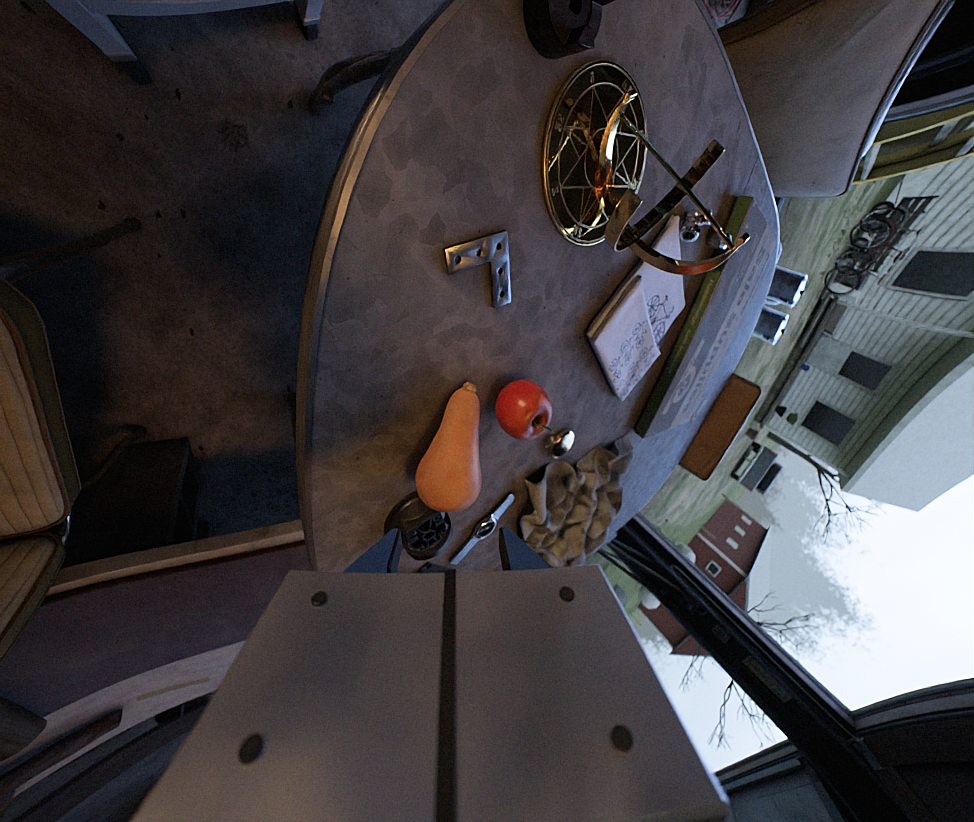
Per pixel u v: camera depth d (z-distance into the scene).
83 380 0.603
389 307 0.230
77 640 0.455
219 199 0.619
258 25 0.503
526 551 0.170
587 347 0.399
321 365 0.222
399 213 0.201
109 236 0.458
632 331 0.420
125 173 0.500
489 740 0.069
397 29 0.630
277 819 0.052
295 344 0.886
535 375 0.367
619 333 0.400
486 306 0.279
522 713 0.075
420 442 0.315
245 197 0.648
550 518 0.572
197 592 0.562
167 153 0.523
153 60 0.455
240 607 0.648
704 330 0.535
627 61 0.227
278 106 0.593
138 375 0.673
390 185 0.189
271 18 0.507
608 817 0.054
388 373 0.257
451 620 0.103
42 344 0.312
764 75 0.382
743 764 1.785
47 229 0.476
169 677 0.635
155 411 0.734
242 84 0.537
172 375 0.725
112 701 0.572
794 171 0.502
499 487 0.445
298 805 0.054
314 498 0.274
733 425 1.003
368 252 0.202
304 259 0.792
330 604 0.107
